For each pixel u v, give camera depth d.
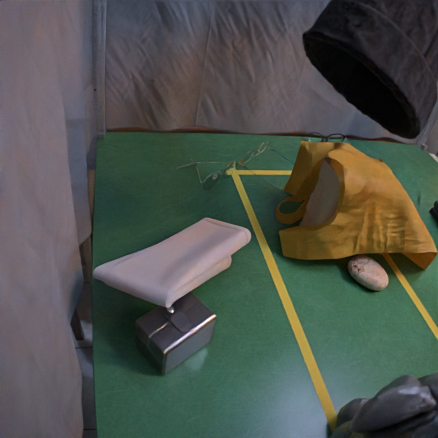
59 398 0.322
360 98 0.510
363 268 0.673
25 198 0.239
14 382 0.197
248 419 0.470
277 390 0.509
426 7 0.367
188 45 0.883
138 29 0.828
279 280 0.670
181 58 0.895
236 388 0.503
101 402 0.455
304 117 1.110
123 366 0.500
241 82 0.975
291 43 0.922
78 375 0.446
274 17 0.863
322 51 0.441
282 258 0.714
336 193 0.630
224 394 0.493
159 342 0.464
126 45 0.845
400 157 1.143
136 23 0.816
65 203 0.451
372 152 1.130
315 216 0.682
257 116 1.043
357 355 0.571
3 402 0.172
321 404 0.499
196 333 0.490
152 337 0.468
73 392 0.386
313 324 0.607
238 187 0.866
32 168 0.257
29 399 0.226
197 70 0.945
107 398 0.460
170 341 0.468
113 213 0.734
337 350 0.574
